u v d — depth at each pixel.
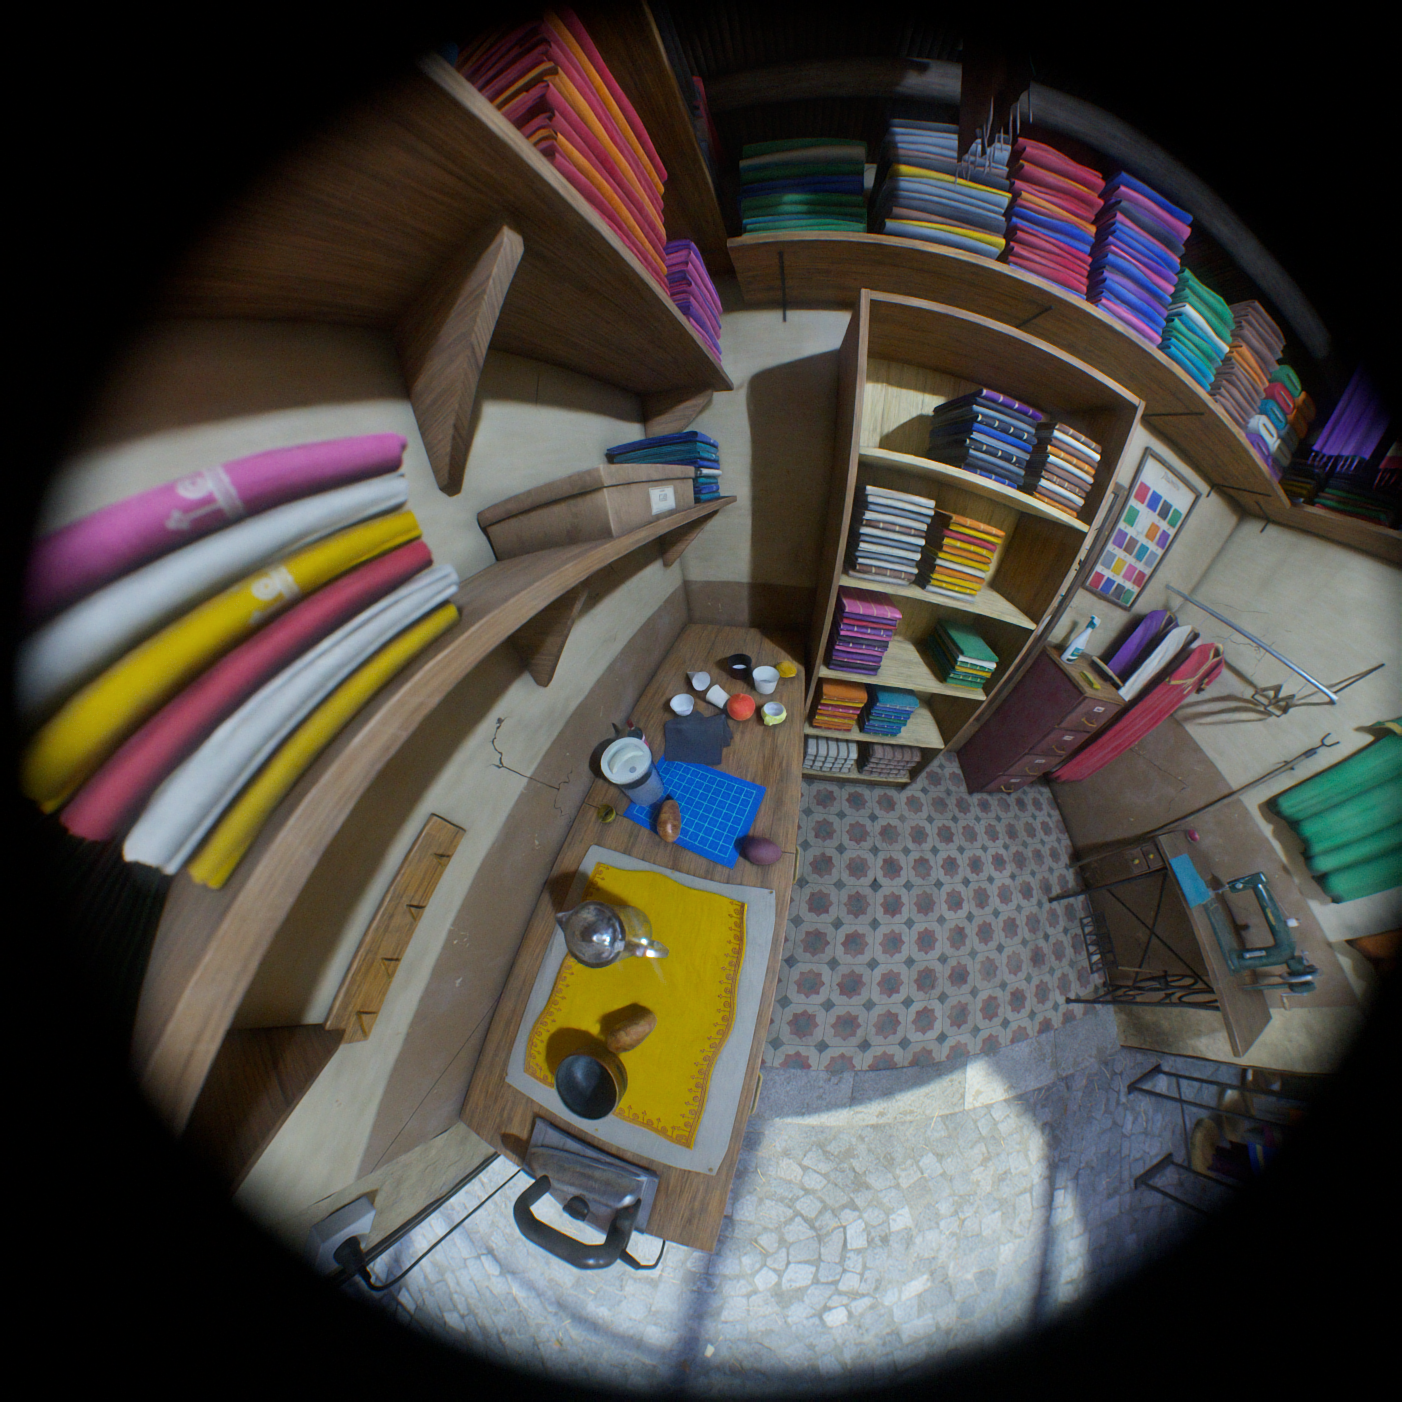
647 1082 0.171
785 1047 0.535
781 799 0.617
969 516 0.625
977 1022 0.416
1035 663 0.892
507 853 0.362
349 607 0.055
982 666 0.739
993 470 0.344
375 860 0.135
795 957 0.837
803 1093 0.369
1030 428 0.233
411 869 0.174
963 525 0.474
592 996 0.282
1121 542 0.363
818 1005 0.661
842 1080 0.389
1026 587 0.573
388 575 0.070
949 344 0.213
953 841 1.118
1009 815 1.138
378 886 0.128
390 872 0.149
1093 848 0.686
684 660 1.026
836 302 0.266
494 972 0.254
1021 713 0.975
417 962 0.135
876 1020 0.564
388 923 0.118
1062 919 0.584
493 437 0.211
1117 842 0.543
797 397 0.527
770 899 0.444
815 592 1.037
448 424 0.119
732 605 1.167
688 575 1.097
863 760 1.358
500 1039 0.173
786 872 0.489
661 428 0.549
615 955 0.266
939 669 0.881
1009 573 0.648
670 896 0.448
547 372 0.223
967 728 1.361
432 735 0.241
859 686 1.035
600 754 0.688
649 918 0.412
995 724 1.178
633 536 0.277
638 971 0.331
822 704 1.071
